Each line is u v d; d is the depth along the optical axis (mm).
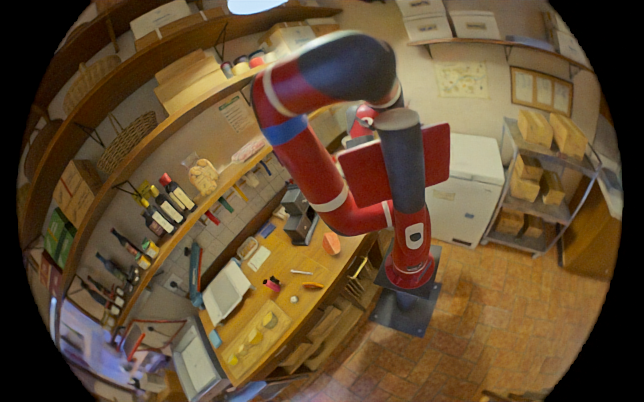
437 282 1116
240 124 908
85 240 261
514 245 788
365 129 547
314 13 760
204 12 334
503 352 374
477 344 577
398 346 897
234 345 541
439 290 1060
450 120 1083
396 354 854
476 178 752
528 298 507
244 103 889
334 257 754
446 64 770
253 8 388
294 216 892
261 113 250
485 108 785
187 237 794
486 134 912
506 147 823
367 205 417
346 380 816
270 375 593
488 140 843
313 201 413
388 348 917
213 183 691
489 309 710
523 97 462
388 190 381
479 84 696
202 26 365
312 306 615
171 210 559
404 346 876
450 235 1220
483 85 676
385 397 596
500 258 913
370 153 322
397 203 361
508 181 632
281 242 958
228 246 985
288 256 863
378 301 1240
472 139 930
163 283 682
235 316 684
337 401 677
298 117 284
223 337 600
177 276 750
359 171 350
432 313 958
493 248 1012
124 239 471
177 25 287
